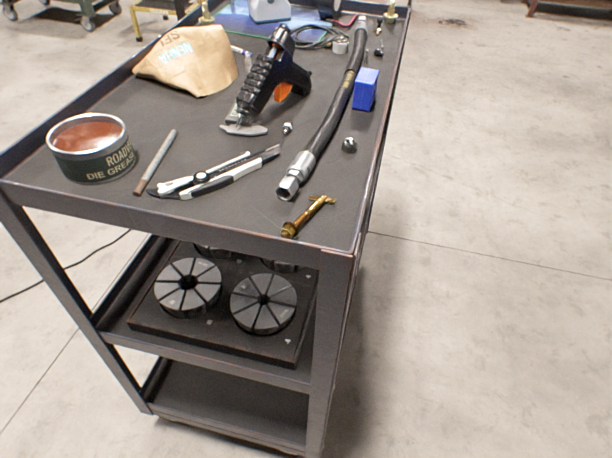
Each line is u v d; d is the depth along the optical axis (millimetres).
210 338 723
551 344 1343
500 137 2203
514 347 1329
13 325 1305
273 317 739
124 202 497
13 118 2118
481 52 2988
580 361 1305
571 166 2044
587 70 2844
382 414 1162
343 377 1232
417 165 1995
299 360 734
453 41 3112
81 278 1442
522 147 2144
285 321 720
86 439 1085
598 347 1343
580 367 1291
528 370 1276
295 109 668
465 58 2903
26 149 543
